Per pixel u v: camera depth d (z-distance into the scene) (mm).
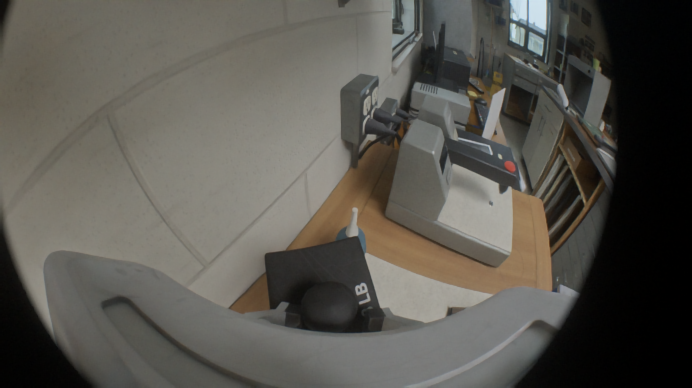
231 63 175
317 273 112
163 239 141
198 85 153
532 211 192
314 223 368
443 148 256
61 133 52
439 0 1310
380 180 433
